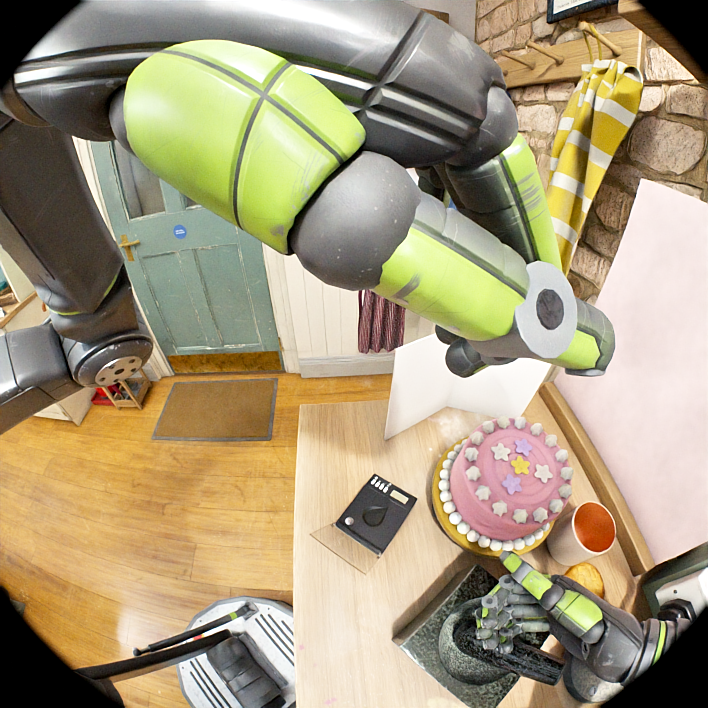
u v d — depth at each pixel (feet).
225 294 4.837
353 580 0.978
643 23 0.378
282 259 4.447
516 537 0.889
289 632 1.941
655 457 0.891
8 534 2.134
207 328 5.194
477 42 2.525
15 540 2.130
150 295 4.577
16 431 3.869
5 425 0.444
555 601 0.437
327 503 1.271
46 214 0.258
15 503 2.642
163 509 3.493
